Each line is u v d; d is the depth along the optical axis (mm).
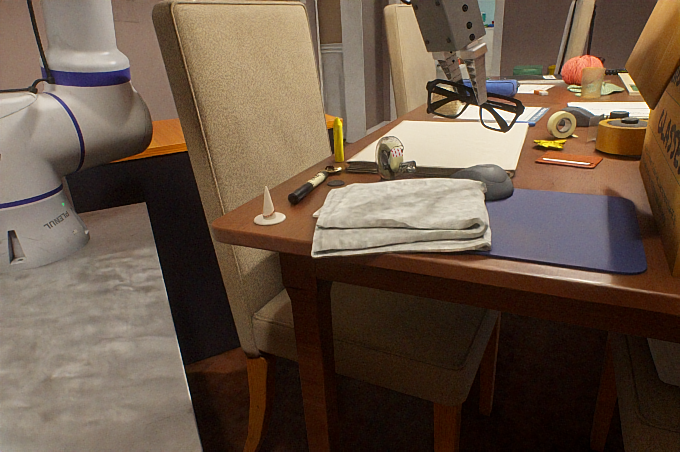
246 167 990
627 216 634
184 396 532
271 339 1009
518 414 1339
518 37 4076
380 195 667
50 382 567
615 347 927
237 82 960
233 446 1291
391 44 1749
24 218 847
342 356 933
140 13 2081
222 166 931
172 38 838
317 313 774
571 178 801
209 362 1626
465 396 861
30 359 610
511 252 556
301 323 796
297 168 1149
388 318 953
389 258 581
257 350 1050
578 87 1657
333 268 718
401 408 1384
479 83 643
